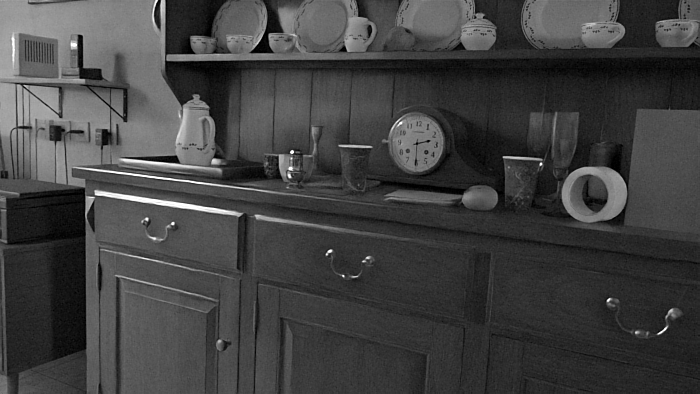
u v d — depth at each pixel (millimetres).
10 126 2700
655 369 1029
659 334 990
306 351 1387
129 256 1655
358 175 1361
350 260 1287
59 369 2415
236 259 1445
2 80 2325
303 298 1377
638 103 1416
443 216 1160
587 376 1082
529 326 1110
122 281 1688
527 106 1543
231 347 1500
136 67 2272
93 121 2421
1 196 1989
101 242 1693
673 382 1014
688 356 985
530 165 1184
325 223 1329
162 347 1624
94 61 2385
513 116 1563
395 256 1233
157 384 1647
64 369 2417
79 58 2239
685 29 1209
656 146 1059
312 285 1348
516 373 1146
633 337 1024
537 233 1075
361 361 1316
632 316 1021
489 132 1598
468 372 1193
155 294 1623
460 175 1503
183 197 1534
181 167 1592
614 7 1393
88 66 2405
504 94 1569
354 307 1311
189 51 1967
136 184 1574
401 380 1271
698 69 1351
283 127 1925
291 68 1889
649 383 1032
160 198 1575
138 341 1670
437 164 1518
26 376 2337
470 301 1171
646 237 989
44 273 2052
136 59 2268
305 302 1375
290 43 1707
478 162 1587
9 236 1976
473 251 1157
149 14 2214
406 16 1652
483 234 1153
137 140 2306
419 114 1529
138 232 1606
